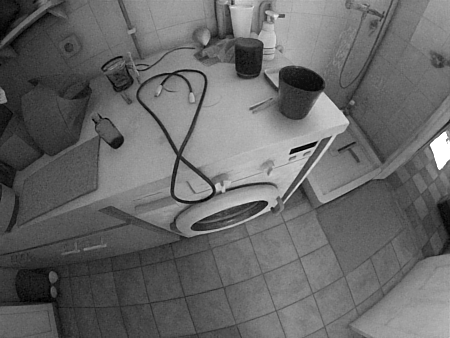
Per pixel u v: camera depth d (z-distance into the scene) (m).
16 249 0.382
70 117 0.335
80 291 0.867
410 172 1.169
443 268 0.506
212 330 0.791
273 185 0.668
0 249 0.328
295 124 0.348
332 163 1.199
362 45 0.759
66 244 0.490
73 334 0.681
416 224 0.944
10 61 0.267
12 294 0.537
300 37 0.680
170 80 0.453
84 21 0.346
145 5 0.400
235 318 0.824
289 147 0.359
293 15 0.569
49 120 0.293
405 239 0.910
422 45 0.472
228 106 0.381
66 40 0.343
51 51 0.357
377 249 0.917
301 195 1.161
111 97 0.449
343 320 0.736
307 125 0.346
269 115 0.362
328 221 1.057
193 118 0.360
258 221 1.102
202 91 0.414
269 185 0.595
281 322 0.790
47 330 0.538
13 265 0.599
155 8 0.423
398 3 0.456
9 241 0.306
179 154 0.306
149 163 0.322
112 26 0.413
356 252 0.934
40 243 0.405
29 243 0.374
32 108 0.262
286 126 0.346
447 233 0.831
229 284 0.927
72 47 0.382
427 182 1.098
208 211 0.514
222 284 0.930
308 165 0.576
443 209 0.903
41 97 0.274
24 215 0.266
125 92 0.451
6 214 0.231
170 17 0.472
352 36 0.696
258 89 0.407
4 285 0.503
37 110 0.268
